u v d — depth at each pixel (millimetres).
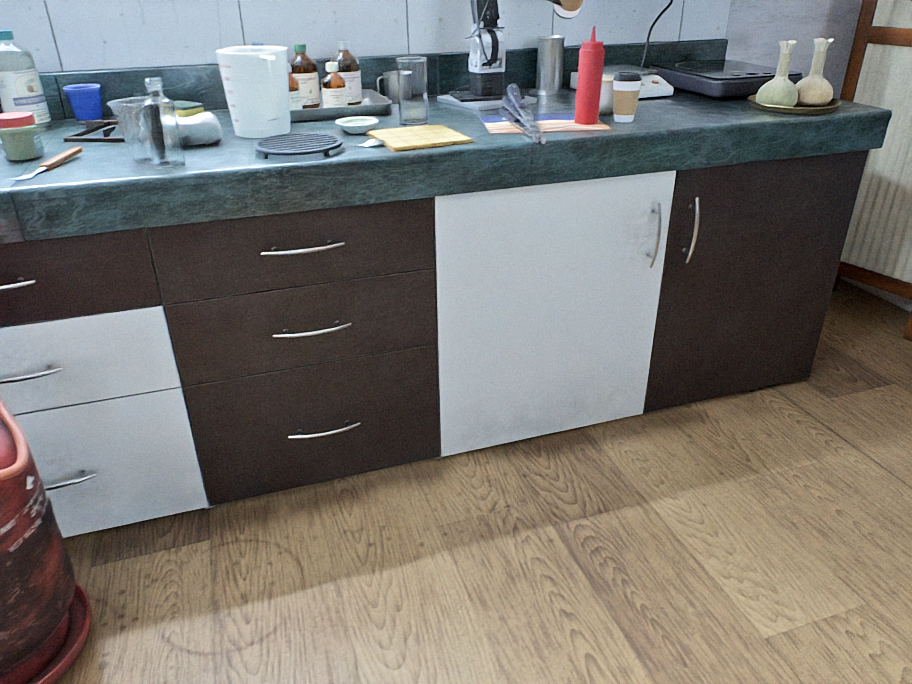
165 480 1585
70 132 1631
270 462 1653
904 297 2350
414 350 1643
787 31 2343
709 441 1891
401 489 1733
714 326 1915
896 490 1708
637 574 1483
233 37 1828
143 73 1783
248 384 1545
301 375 1577
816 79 1770
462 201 1514
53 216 1255
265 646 1337
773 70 1979
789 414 1999
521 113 1578
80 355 1399
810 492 1705
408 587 1459
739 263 1843
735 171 1709
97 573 1503
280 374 1559
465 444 1819
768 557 1521
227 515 1658
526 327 1716
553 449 1868
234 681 1272
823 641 1332
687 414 2005
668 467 1796
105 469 1526
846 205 1873
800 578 1468
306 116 1708
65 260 1311
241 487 1658
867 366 2229
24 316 1332
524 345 1738
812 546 1548
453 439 1799
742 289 1888
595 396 1890
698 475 1766
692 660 1299
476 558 1528
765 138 1672
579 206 1613
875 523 1609
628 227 1681
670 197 1682
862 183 2376
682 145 1607
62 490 1516
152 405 1495
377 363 1627
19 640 1188
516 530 1603
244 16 1814
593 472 1782
